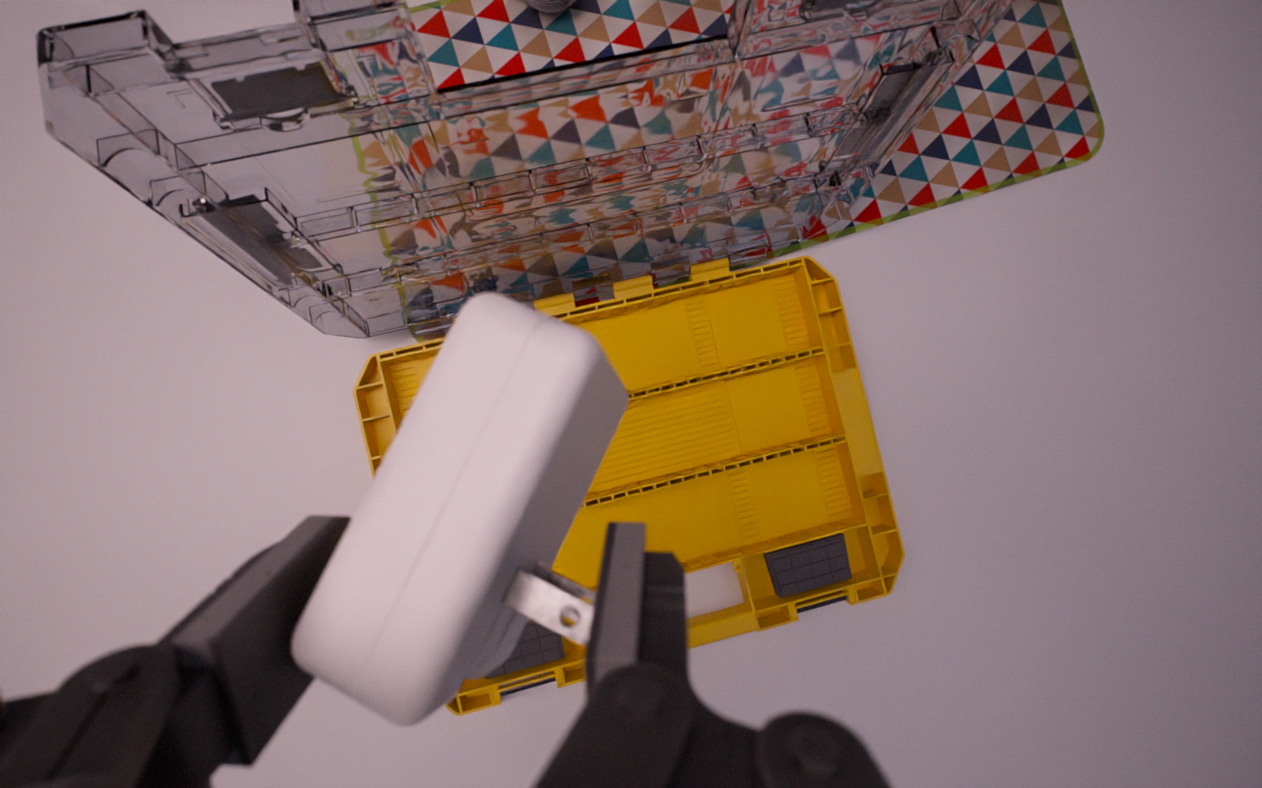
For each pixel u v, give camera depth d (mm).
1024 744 480
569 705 455
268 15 464
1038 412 494
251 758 91
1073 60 508
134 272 447
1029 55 505
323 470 450
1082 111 506
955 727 476
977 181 496
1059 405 496
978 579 484
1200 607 497
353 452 453
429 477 98
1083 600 489
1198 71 521
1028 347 497
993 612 483
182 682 83
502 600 111
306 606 104
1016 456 491
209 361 448
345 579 96
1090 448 496
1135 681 489
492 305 103
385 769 443
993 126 500
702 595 467
